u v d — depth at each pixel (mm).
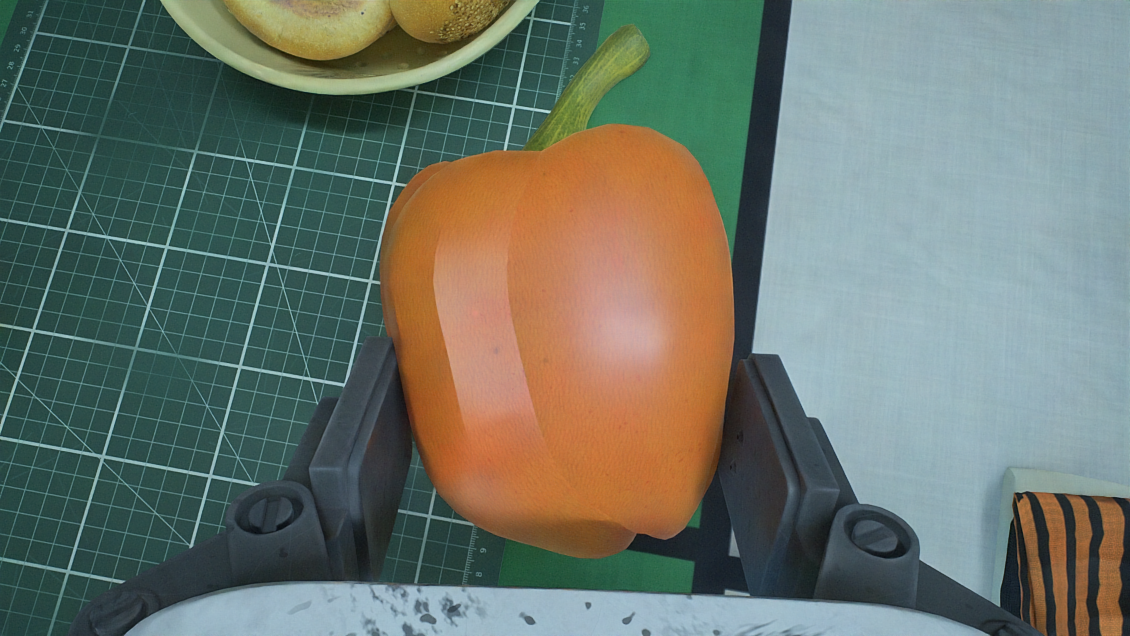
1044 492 307
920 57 368
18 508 322
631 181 121
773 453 121
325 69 322
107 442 328
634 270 119
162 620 73
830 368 334
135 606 94
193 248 347
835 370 334
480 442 121
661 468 124
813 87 365
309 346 336
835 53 369
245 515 106
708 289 124
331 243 347
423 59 349
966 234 347
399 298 126
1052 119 359
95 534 319
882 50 369
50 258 347
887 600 96
